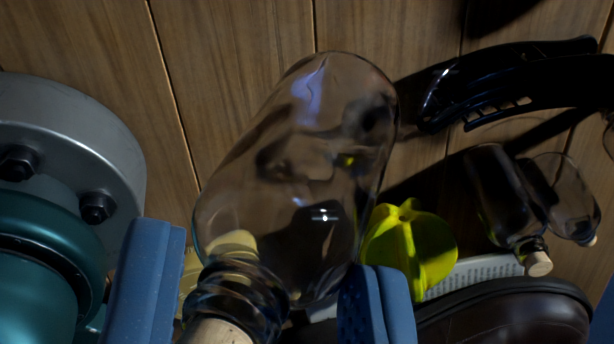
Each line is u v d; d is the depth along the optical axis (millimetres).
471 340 508
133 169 359
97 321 375
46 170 330
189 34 335
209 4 324
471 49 366
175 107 368
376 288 123
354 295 126
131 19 324
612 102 356
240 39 341
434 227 417
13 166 312
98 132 339
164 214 432
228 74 356
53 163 327
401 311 120
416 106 391
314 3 331
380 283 125
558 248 522
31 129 310
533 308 511
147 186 411
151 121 373
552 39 369
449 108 350
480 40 362
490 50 362
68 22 321
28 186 319
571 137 430
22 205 293
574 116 419
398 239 415
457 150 425
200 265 440
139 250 109
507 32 361
